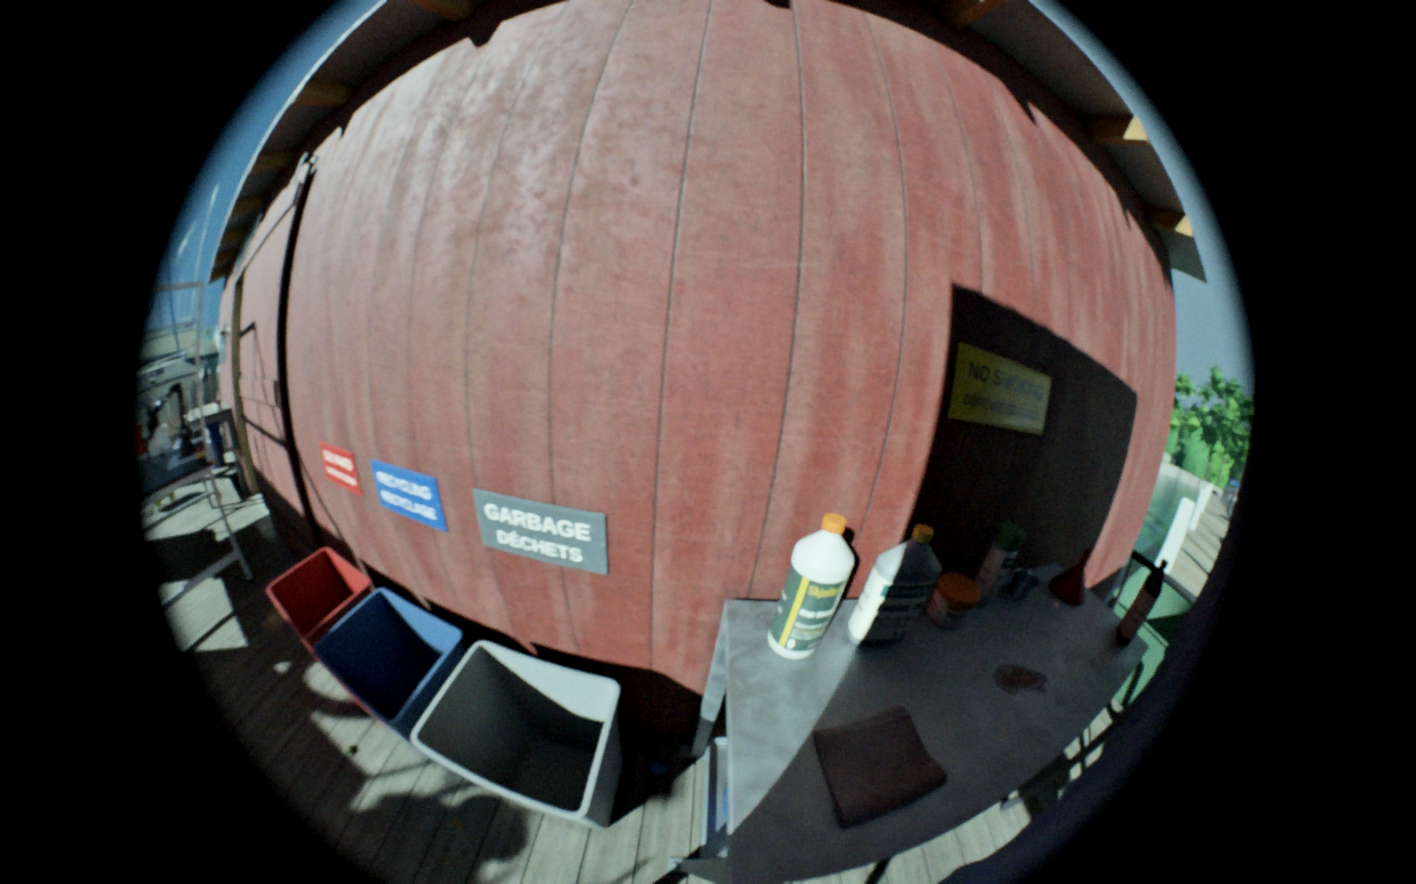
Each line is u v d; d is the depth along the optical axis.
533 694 0.570
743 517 0.521
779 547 0.533
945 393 0.451
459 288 0.446
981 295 0.400
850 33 0.253
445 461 0.532
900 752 0.199
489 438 0.512
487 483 0.536
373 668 0.416
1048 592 0.400
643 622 0.596
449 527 0.574
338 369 0.497
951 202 0.360
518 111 0.349
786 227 0.406
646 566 0.557
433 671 0.404
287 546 0.759
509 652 0.538
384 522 0.601
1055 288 0.364
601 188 0.401
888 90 0.301
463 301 0.452
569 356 0.470
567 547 0.552
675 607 0.580
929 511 0.505
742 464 0.499
